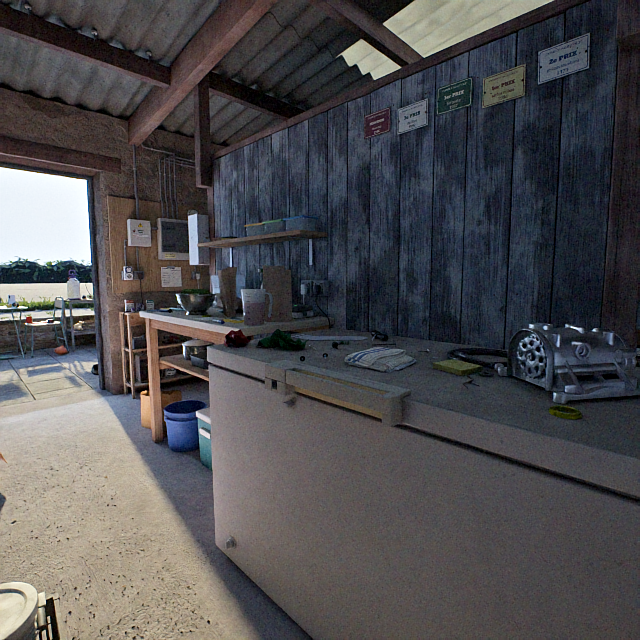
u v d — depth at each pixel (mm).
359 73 3108
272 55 2790
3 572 1389
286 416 1113
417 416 791
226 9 2201
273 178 2305
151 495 1910
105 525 1672
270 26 2507
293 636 1151
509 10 2561
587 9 1152
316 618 1089
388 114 1691
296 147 2141
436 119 1537
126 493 1926
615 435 609
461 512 740
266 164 2345
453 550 758
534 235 1316
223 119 3638
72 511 1770
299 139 2119
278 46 2716
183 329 2102
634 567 547
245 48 2706
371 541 914
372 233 1811
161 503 1842
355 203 1872
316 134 2023
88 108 3238
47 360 5021
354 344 1451
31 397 3463
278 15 2434
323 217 2034
